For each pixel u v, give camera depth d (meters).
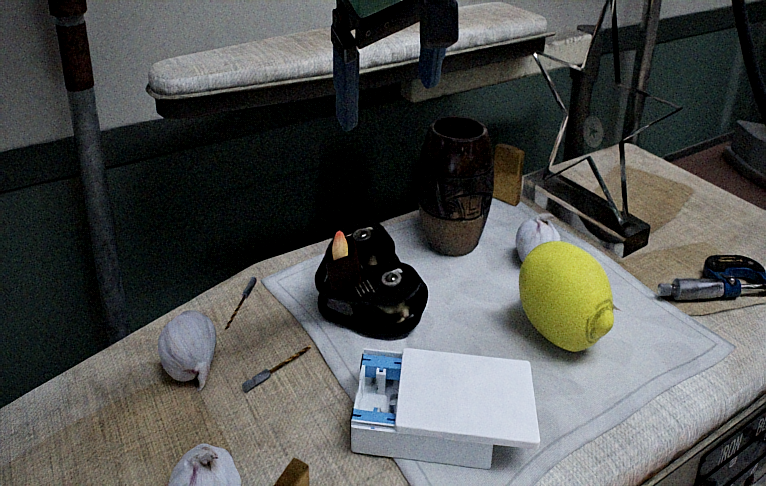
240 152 0.817
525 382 0.524
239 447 0.505
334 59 0.447
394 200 0.976
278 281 0.685
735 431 0.665
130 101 0.726
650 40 1.032
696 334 0.622
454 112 0.984
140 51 0.714
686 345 0.609
